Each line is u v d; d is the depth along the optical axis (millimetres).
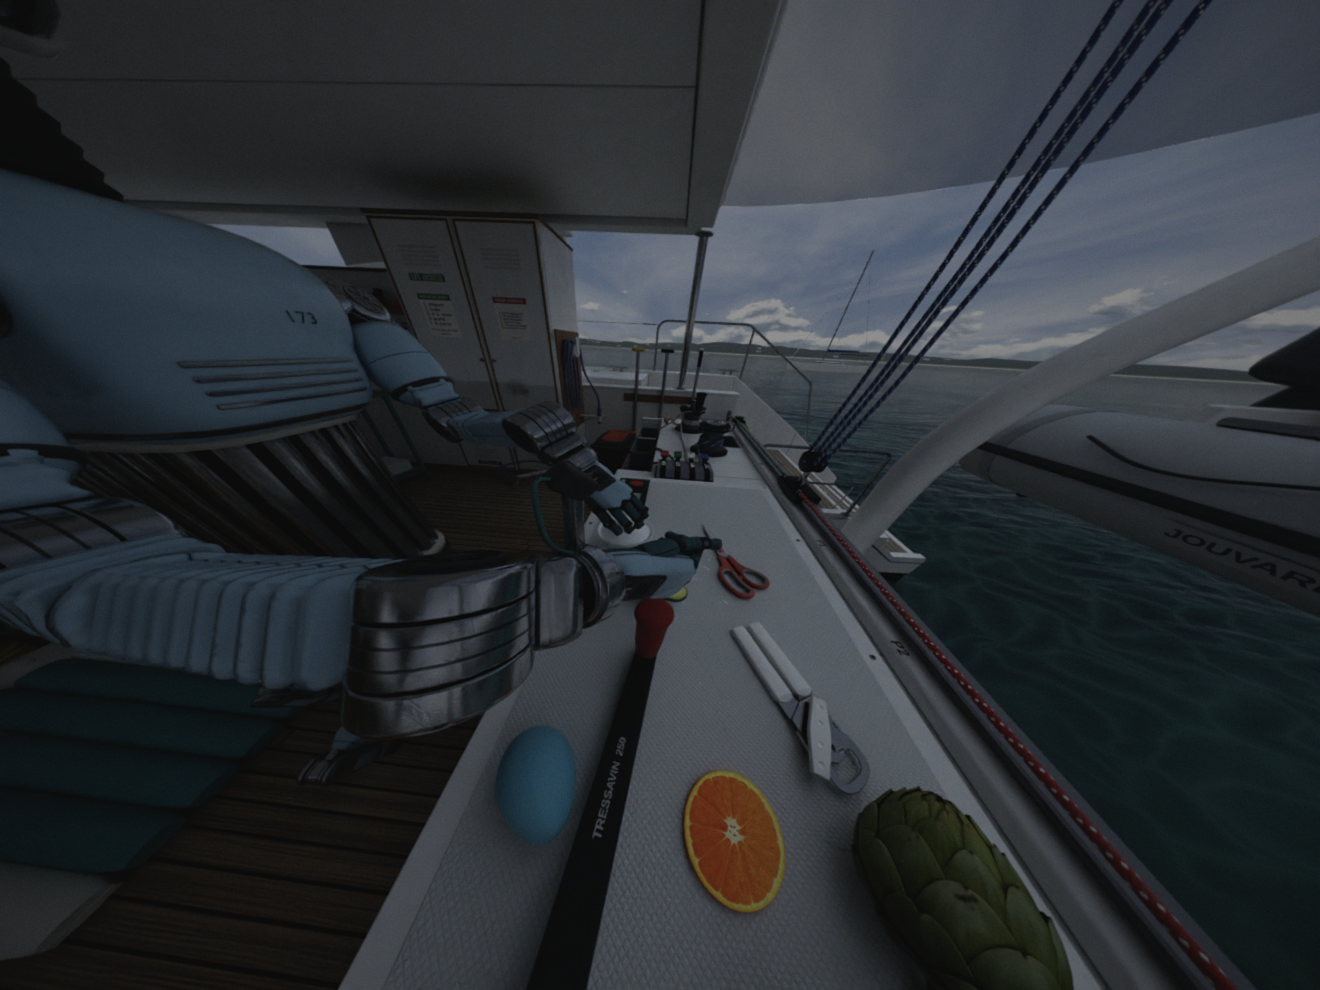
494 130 1050
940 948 150
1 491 179
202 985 490
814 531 638
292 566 150
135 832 591
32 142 240
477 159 1225
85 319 237
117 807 624
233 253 313
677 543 234
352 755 632
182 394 290
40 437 199
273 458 408
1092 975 197
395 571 109
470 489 2155
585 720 285
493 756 257
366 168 1337
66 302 228
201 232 298
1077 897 211
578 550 176
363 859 616
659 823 225
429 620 96
